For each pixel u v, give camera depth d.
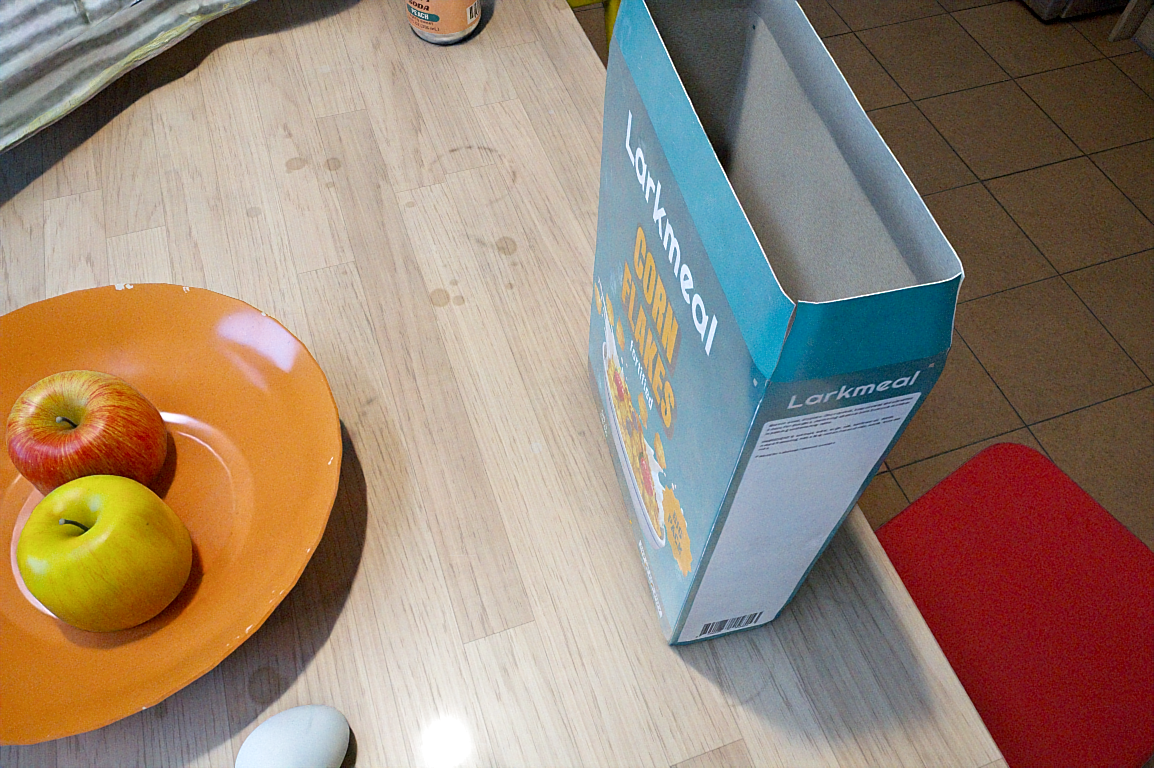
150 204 0.659
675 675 0.476
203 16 0.732
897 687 0.476
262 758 0.405
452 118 0.724
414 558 0.508
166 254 0.632
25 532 0.433
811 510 0.357
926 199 1.988
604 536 0.520
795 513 0.355
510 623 0.489
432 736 0.454
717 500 0.336
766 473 0.316
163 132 0.703
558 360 0.590
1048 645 0.757
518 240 0.650
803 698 0.471
